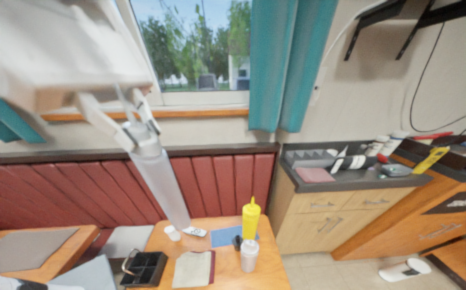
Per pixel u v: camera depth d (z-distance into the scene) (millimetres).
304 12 411
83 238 640
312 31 409
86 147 717
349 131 752
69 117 594
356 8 446
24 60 87
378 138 734
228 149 707
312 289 1210
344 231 1050
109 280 465
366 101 648
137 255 518
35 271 531
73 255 584
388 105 668
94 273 483
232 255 566
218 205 1018
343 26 472
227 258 557
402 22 475
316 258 1418
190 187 879
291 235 1037
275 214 1016
